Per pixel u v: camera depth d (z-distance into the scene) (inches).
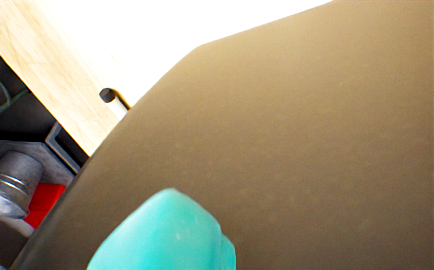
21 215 91.23
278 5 12.72
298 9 12.65
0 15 16.28
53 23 15.87
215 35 14.27
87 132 21.64
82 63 17.31
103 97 17.87
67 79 18.45
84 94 19.02
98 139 21.93
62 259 2.97
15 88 86.04
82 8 14.89
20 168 88.17
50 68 18.13
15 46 17.55
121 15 14.67
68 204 3.56
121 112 18.56
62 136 97.04
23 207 86.98
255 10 13.07
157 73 16.59
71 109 20.29
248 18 13.37
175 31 14.60
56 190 97.40
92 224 3.21
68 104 20.01
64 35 16.24
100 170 3.90
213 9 13.44
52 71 18.27
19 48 17.59
